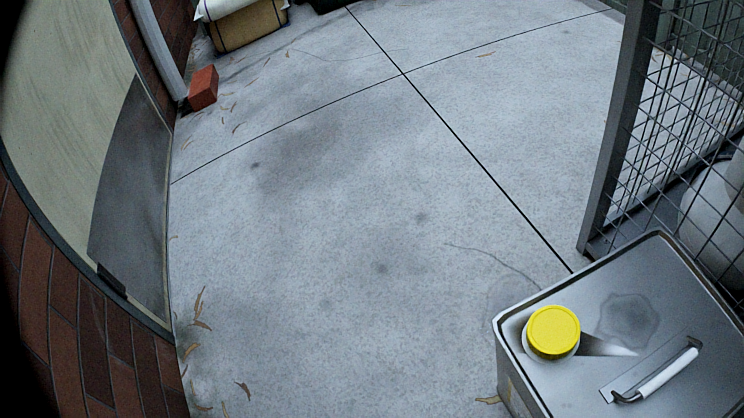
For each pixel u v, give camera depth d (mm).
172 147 1130
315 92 1253
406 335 710
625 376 332
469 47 1374
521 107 1133
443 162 1003
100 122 627
